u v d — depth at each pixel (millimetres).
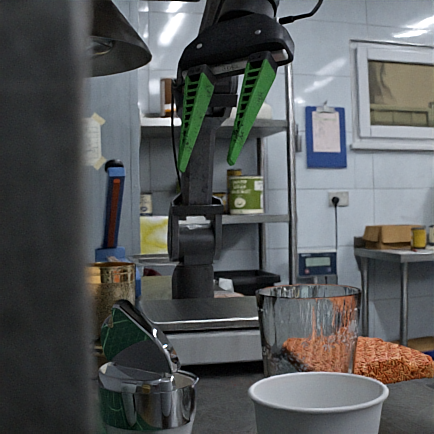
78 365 100
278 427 345
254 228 3402
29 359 98
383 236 3278
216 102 975
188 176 1064
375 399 344
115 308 468
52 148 99
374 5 3536
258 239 3368
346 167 3510
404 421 574
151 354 464
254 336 797
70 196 99
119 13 509
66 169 99
